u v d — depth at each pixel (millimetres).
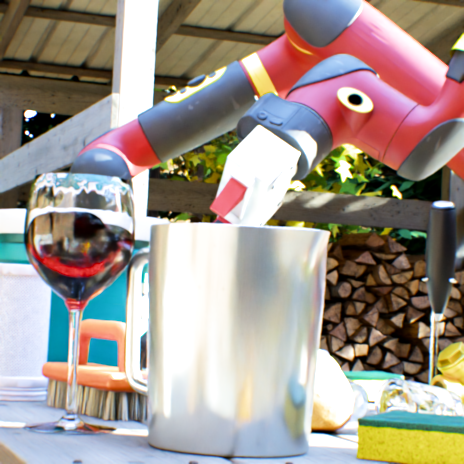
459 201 5997
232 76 1971
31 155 4424
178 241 923
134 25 3326
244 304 906
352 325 5419
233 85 1966
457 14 4990
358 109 1524
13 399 1272
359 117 1531
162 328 931
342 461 920
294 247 915
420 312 5490
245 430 907
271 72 1964
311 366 943
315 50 1818
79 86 5451
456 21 5064
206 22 5075
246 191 1435
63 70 5573
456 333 5559
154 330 941
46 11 4914
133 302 1040
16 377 1272
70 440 963
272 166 1448
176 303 921
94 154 1859
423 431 914
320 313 953
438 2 4823
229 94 1966
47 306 1300
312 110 1520
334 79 1548
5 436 967
